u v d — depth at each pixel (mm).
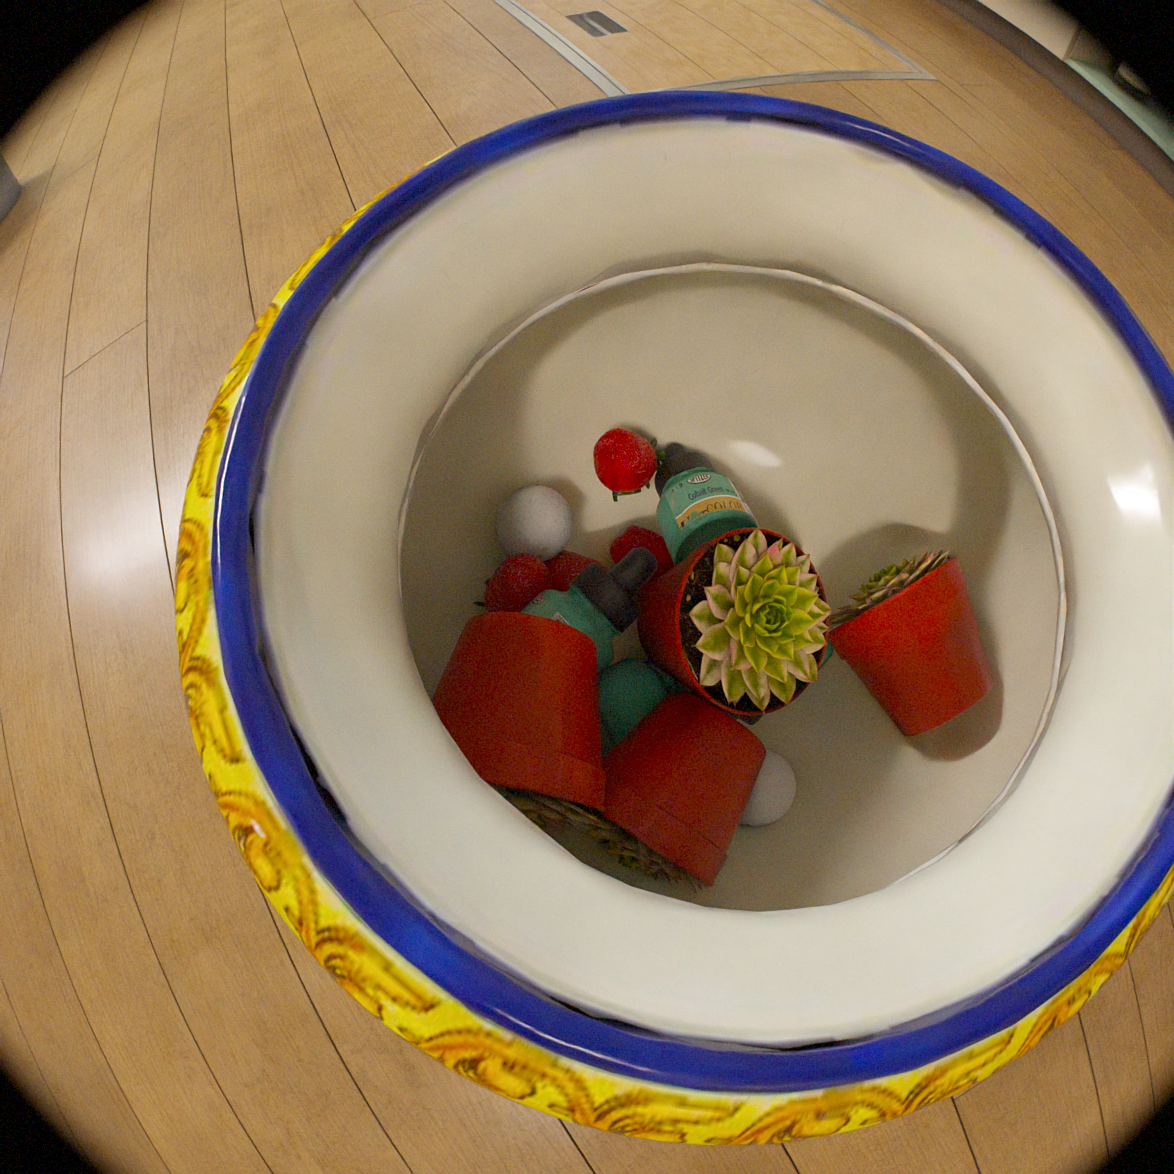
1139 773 148
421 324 205
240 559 149
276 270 677
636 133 205
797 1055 117
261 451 162
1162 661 160
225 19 1007
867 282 243
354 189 713
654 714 319
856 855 333
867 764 366
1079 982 121
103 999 452
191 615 156
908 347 327
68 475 612
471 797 172
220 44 943
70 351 670
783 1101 118
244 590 147
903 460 378
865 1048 116
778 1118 119
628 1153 425
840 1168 409
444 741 185
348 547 185
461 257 207
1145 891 118
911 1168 402
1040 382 208
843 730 383
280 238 694
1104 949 115
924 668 302
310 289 170
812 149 208
